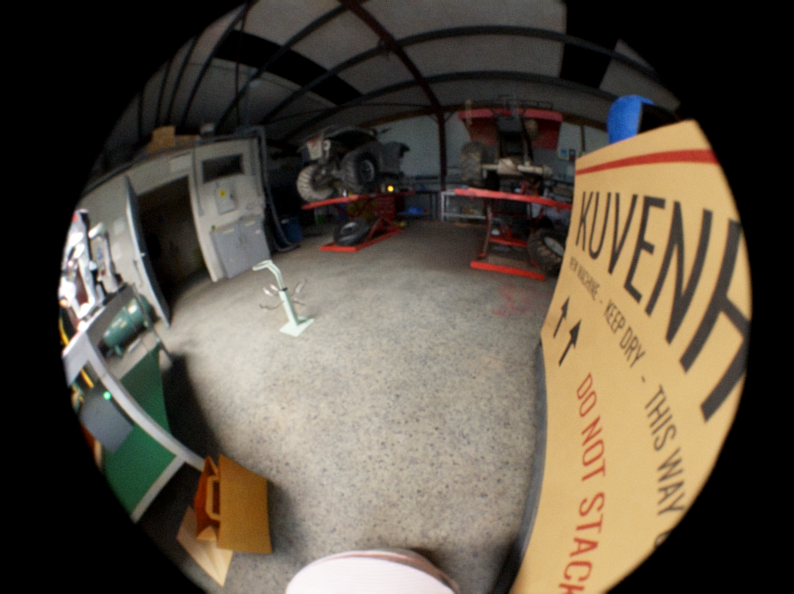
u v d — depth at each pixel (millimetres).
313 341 1207
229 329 1345
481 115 1342
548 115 1000
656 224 148
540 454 493
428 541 341
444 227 4428
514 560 203
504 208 3786
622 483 106
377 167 2461
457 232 3887
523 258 2438
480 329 1229
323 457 603
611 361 289
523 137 1475
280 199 5893
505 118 1276
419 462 596
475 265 2120
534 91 2218
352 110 4166
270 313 1535
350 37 1266
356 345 1166
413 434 697
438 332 1232
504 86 2439
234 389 836
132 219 620
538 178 2224
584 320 472
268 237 3485
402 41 1484
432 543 333
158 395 441
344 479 535
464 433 680
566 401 459
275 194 5696
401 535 364
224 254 2391
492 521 368
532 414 695
